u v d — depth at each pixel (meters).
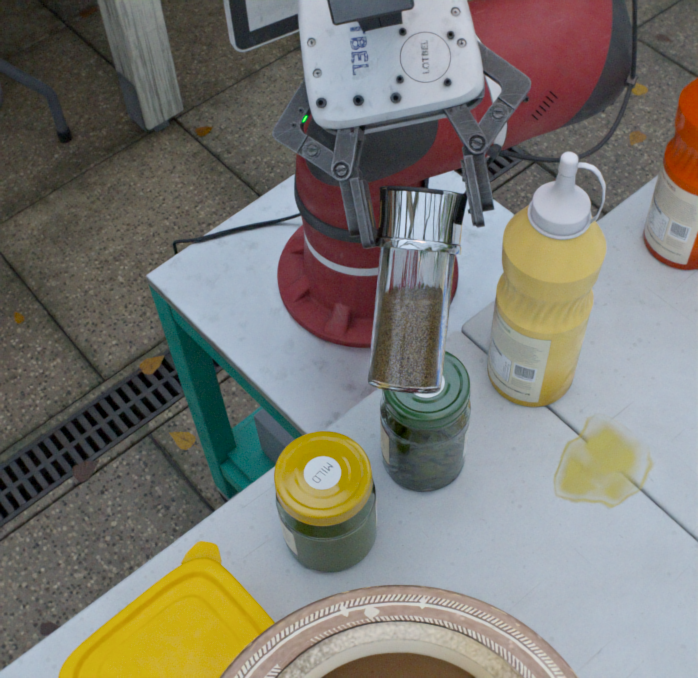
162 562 0.872
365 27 0.547
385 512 0.890
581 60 0.850
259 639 0.625
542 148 2.160
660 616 0.823
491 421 0.937
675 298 1.007
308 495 0.780
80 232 2.083
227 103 2.284
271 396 1.087
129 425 1.919
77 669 0.745
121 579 1.647
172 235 2.065
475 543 0.869
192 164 2.178
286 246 1.191
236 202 2.108
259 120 2.247
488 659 0.559
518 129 0.860
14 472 1.770
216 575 0.782
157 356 1.898
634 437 0.920
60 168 2.194
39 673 0.818
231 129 2.235
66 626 0.841
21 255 2.056
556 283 0.786
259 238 1.213
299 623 0.625
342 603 0.632
